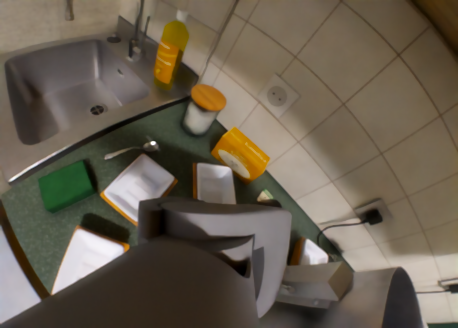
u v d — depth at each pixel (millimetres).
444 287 227
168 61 405
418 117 194
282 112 379
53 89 492
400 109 213
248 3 277
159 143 393
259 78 374
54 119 460
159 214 70
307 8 223
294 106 360
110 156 313
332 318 76
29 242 167
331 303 89
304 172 435
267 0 253
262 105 411
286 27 269
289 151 433
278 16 264
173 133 428
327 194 419
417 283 306
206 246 63
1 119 207
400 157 250
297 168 443
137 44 465
